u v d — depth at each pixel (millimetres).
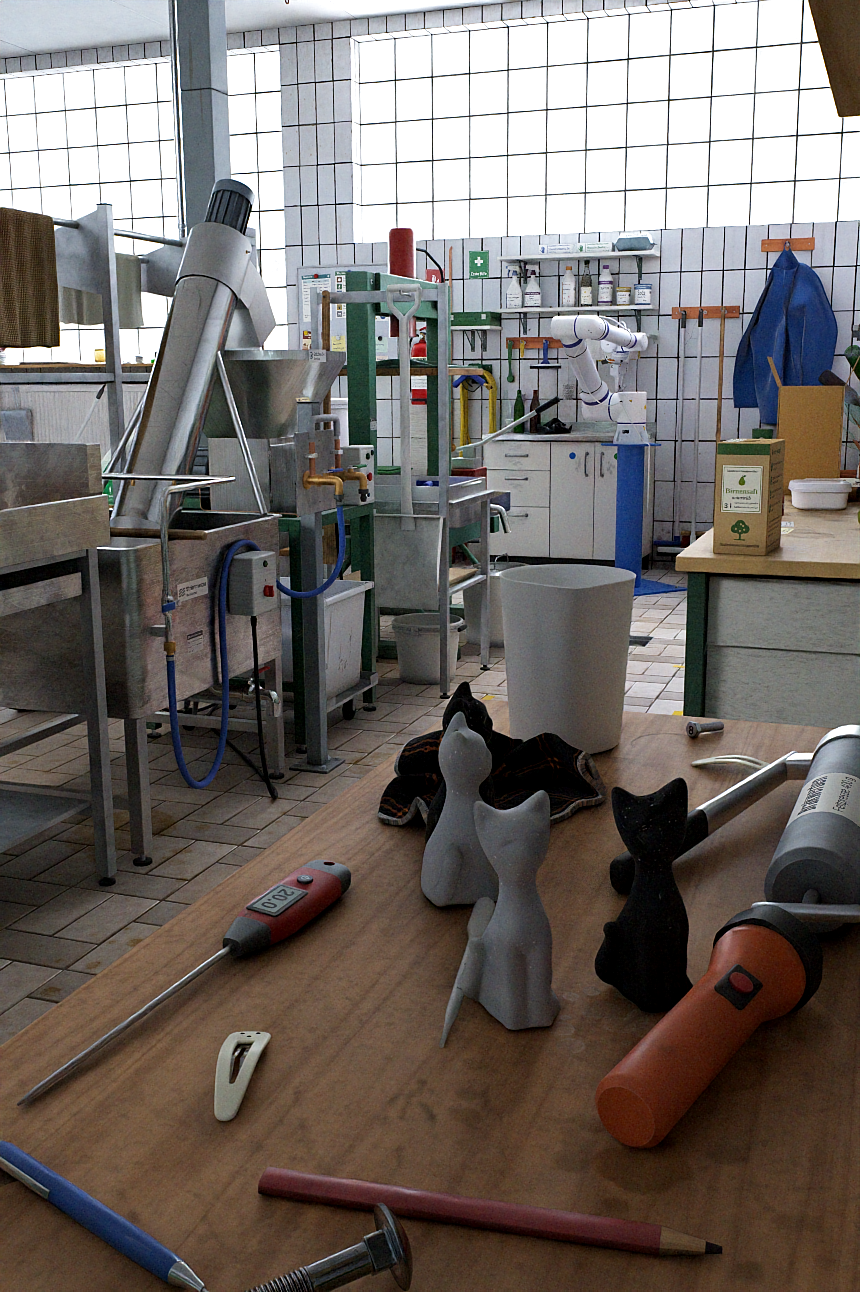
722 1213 484
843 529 2862
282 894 740
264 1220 482
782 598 2449
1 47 8613
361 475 3837
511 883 616
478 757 748
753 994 584
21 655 3168
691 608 2483
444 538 4691
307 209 8346
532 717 1069
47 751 4167
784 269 7374
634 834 622
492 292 8032
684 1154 520
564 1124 542
